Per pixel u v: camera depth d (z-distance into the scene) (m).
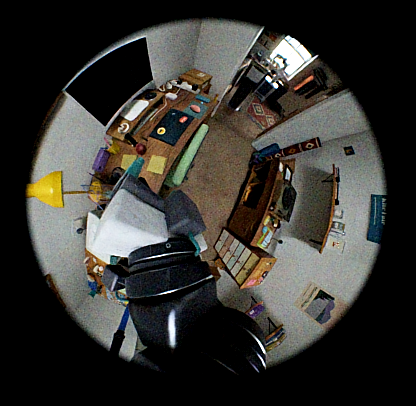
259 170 1.333
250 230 0.940
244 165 1.559
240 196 1.510
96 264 0.398
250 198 1.428
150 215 0.053
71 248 0.232
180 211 0.064
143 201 0.054
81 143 0.204
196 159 1.324
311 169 0.726
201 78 0.520
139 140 0.477
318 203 0.572
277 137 1.069
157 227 0.053
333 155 0.435
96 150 0.337
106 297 0.396
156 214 0.060
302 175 0.850
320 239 0.439
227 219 1.540
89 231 0.361
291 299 0.363
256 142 1.448
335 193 0.353
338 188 0.331
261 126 1.648
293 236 0.727
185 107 0.534
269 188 0.930
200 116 0.574
